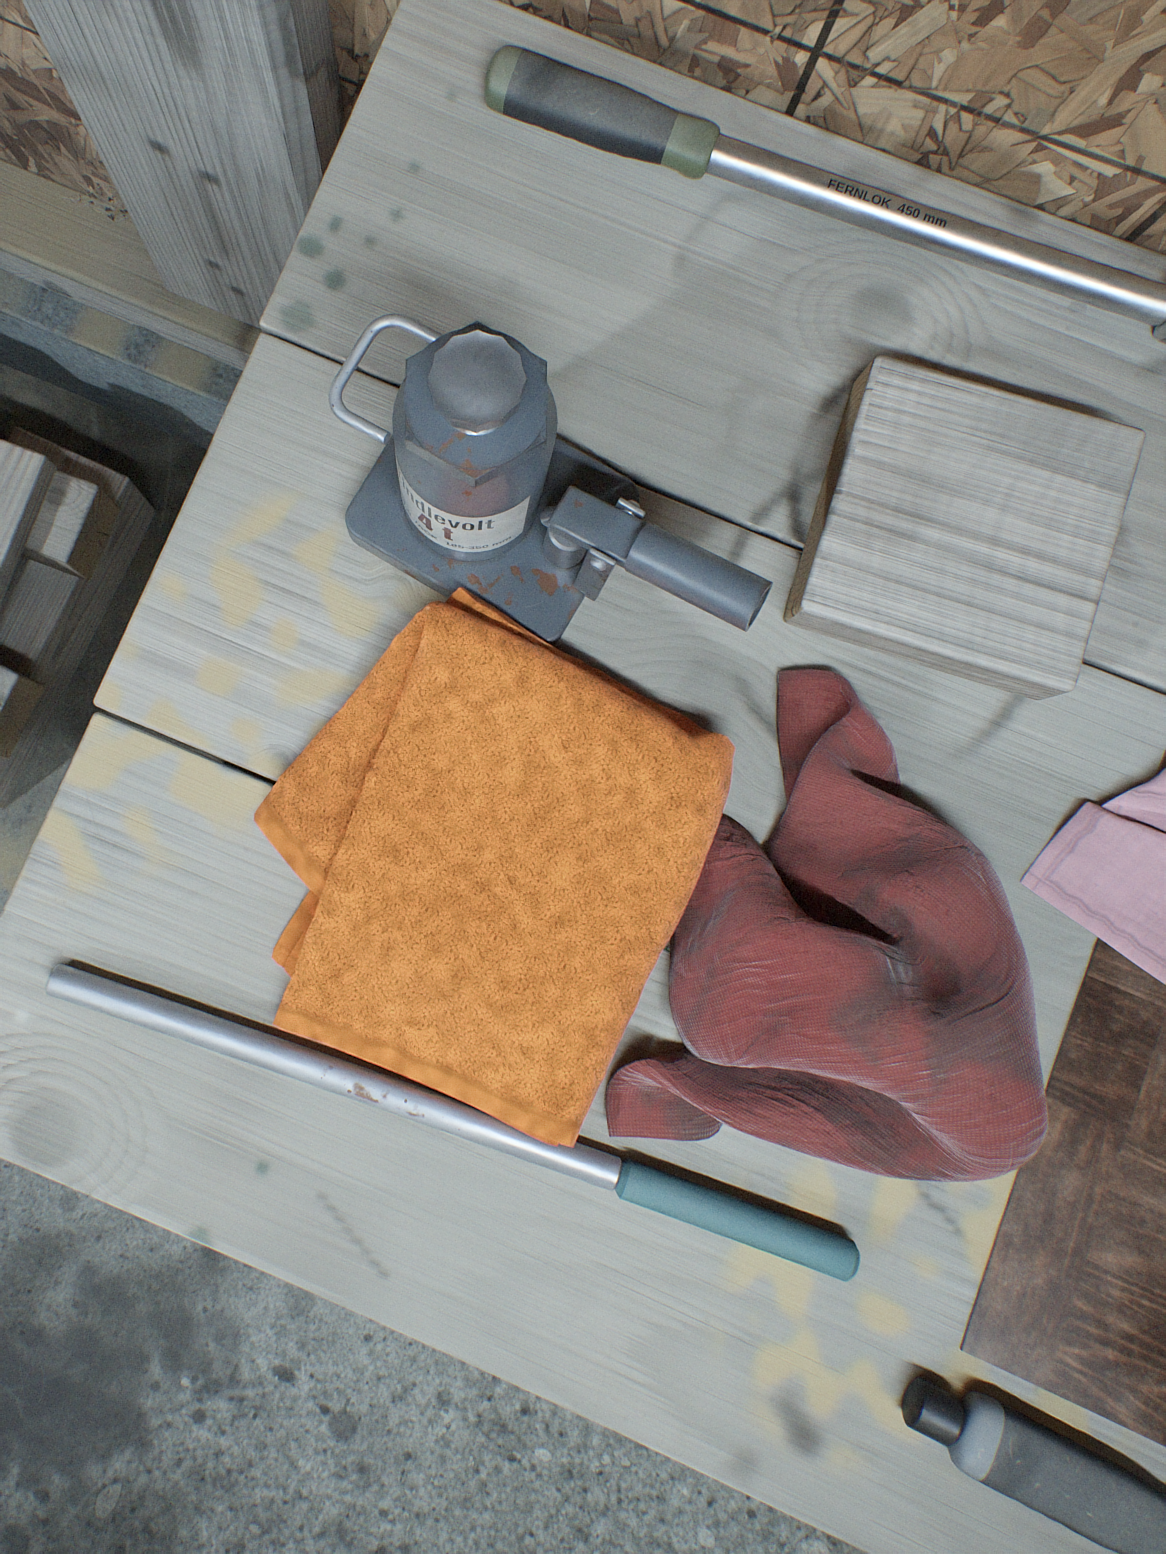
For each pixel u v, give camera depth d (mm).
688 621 695
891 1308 654
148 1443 1476
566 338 714
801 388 711
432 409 538
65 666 1534
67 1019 669
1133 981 671
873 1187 661
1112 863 674
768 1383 650
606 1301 654
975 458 665
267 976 672
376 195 723
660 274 719
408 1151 662
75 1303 1493
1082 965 675
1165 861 670
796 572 694
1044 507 662
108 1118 663
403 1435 1477
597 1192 660
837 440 699
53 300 1395
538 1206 659
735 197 724
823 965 596
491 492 561
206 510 702
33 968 672
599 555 599
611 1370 650
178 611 695
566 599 674
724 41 729
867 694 691
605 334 714
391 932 645
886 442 666
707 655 693
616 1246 657
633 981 648
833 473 681
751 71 743
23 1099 664
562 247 720
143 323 1364
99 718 688
